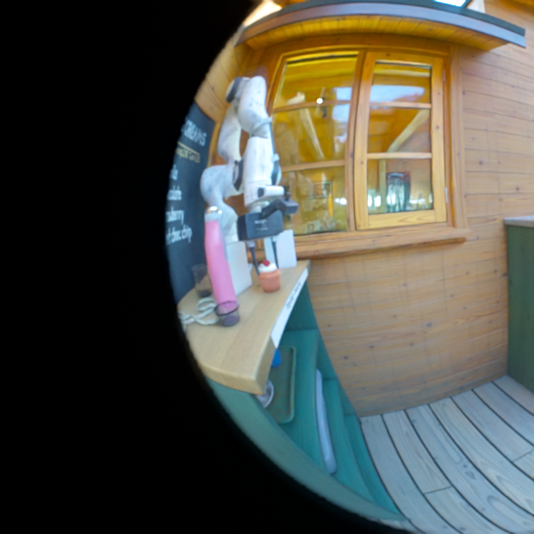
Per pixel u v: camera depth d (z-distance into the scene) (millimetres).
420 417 989
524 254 1194
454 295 1175
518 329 1277
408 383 1063
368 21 673
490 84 1191
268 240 589
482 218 1225
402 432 848
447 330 1167
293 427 245
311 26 536
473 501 407
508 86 1254
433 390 1141
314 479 113
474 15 744
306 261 740
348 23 640
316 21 509
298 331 714
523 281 1216
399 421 933
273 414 245
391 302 1013
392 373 1018
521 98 1307
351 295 917
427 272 1096
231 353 140
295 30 500
